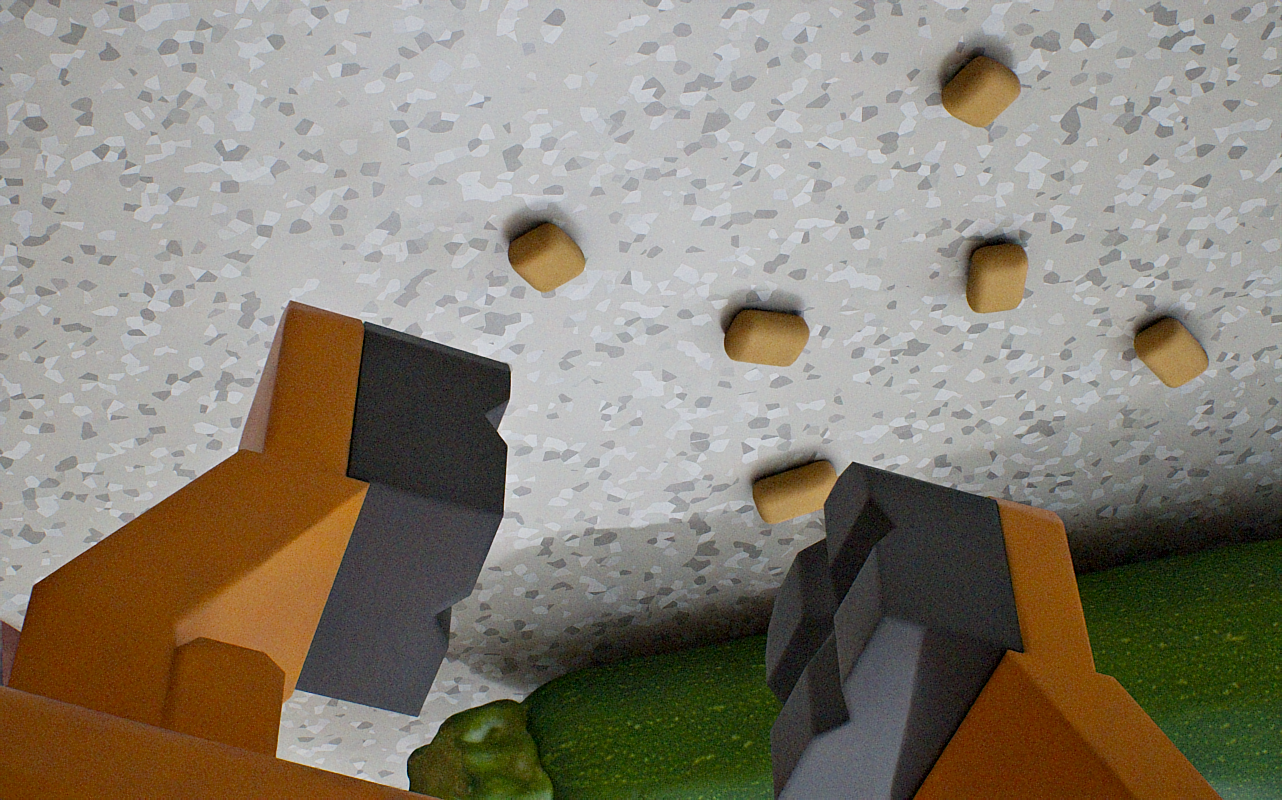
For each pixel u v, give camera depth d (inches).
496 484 5.69
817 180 12.75
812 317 13.60
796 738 6.19
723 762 14.96
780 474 14.60
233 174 11.94
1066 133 12.81
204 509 5.23
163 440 13.39
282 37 11.31
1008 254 13.30
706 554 15.18
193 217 12.11
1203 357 14.29
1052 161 12.96
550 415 13.84
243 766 4.30
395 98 11.75
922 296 13.64
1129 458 15.24
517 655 15.67
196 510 5.22
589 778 14.87
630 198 12.60
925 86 12.35
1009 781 5.88
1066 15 12.13
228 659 4.87
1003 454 14.95
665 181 12.55
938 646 5.87
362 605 5.77
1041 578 6.13
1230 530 16.12
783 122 12.37
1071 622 6.03
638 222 12.75
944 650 5.88
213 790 4.21
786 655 6.48
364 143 11.94
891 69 12.21
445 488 5.61
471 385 5.94
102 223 12.02
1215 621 15.06
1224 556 15.62
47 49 11.07
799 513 14.68
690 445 14.30
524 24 11.54
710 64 11.96
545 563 14.94
